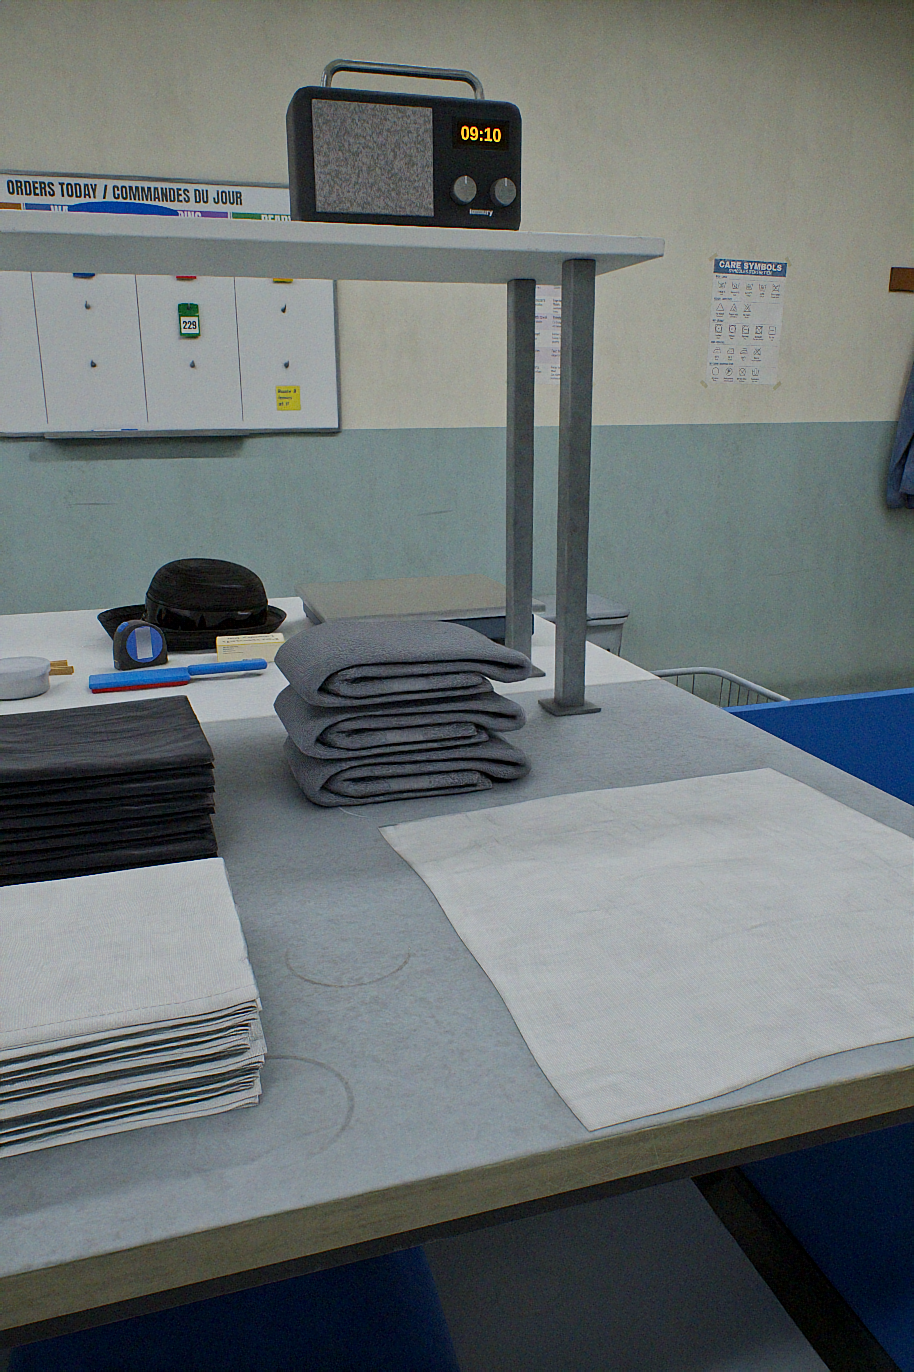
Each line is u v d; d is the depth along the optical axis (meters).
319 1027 0.610
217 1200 0.477
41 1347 0.935
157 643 1.472
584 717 1.215
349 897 0.772
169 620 1.599
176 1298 0.511
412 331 3.284
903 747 1.684
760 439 3.756
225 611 1.612
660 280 3.488
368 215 1.097
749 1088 0.552
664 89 3.328
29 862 0.797
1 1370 1.104
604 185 3.349
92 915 0.632
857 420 3.858
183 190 2.972
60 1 2.781
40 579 3.140
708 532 3.790
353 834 0.887
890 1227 1.140
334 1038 0.599
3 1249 0.450
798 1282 1.495
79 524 3.134
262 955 0.691
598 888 0.782
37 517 3.093
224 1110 0.536
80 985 0.555
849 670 4.143
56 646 1.611
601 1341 1.132
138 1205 0.475
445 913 0.746
